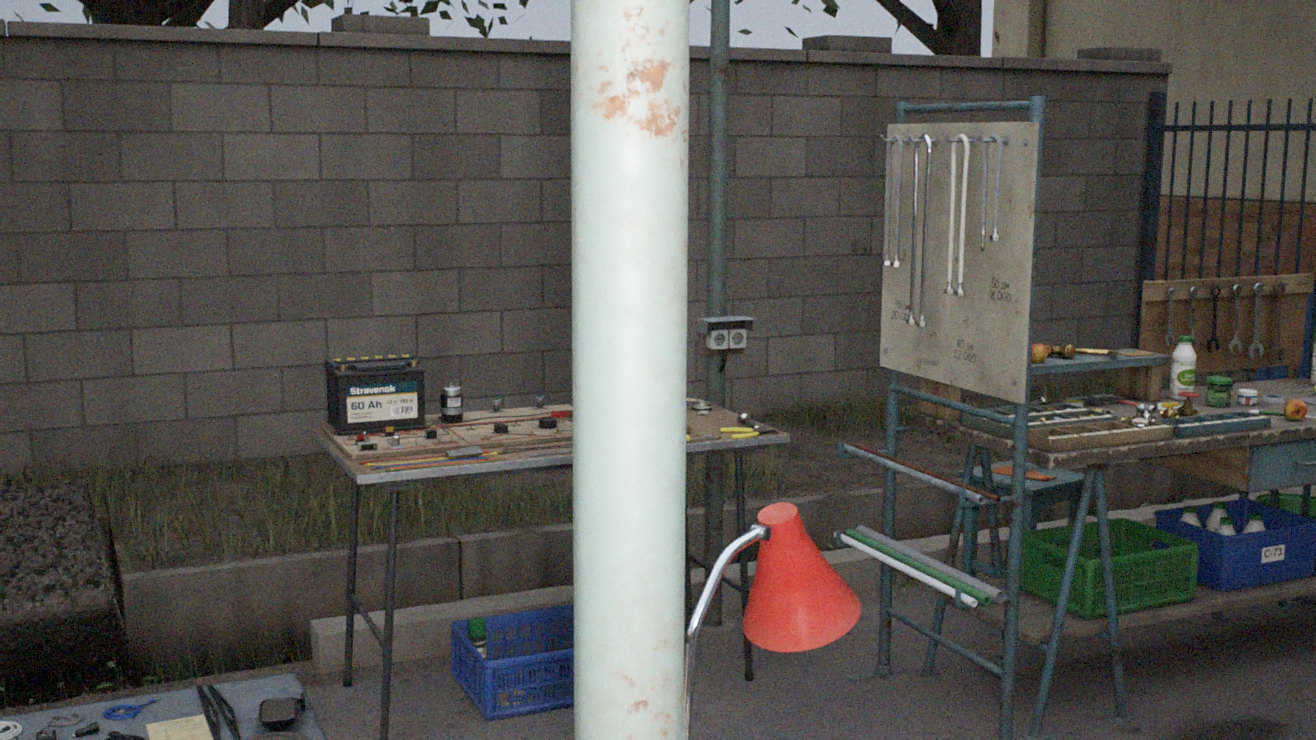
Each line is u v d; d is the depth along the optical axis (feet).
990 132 11.031
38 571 13.559
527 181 20.374
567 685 12.681
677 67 2.164
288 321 19.237
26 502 15.146
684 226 2.232
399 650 13.384
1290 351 14.718
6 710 12.249
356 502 12.527
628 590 2.269
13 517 14.729
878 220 23.031
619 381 2.213
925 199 11.645
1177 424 12.156
